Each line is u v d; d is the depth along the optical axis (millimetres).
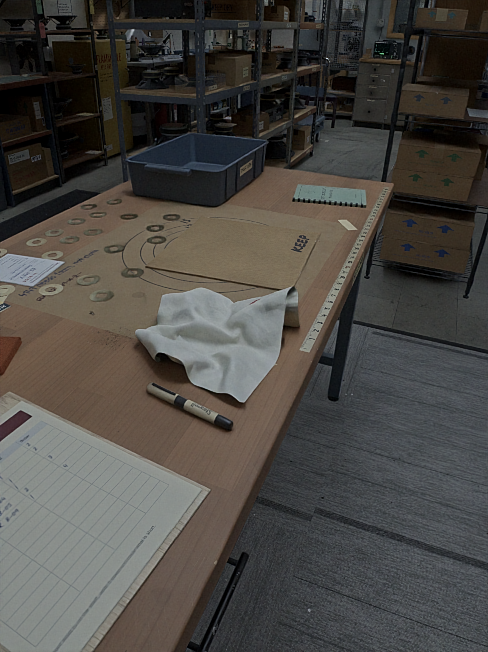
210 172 1206
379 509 1487
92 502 493
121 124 2931
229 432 589
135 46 4909
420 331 2348
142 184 1307
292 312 758
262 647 1144
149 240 1076
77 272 940
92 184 4260
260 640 1158
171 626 396
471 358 2167
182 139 1556
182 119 5909
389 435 1757
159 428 592
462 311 2518
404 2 7799
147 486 512
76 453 548
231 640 1157
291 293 769
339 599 1247
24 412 602
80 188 4159
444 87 2468
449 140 2539
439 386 1997
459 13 2058
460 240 2540
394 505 1500
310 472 1608
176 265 963
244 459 553
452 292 2693
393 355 2177
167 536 464
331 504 1502
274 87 9015
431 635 1167
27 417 595
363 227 1171
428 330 2357
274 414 617
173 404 622
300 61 4598
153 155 1412
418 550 1368
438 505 1500
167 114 5557
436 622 1195
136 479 519
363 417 1835
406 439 1741
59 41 4434
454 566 1325
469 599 1244
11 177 3687
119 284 901
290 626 1187
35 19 3568
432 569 1318
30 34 3651
